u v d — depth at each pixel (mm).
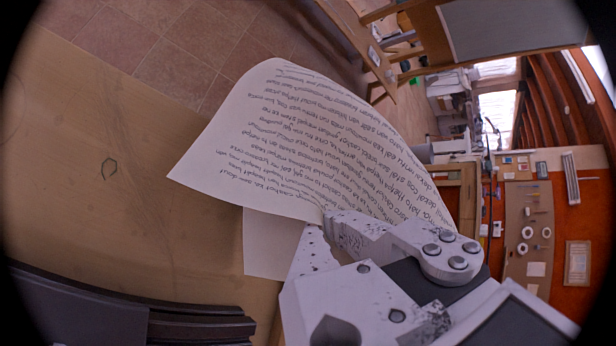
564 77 1456
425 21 1024
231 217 198
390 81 1356
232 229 198
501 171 1832
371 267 60
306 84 133
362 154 118
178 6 646
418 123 2964
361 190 124
